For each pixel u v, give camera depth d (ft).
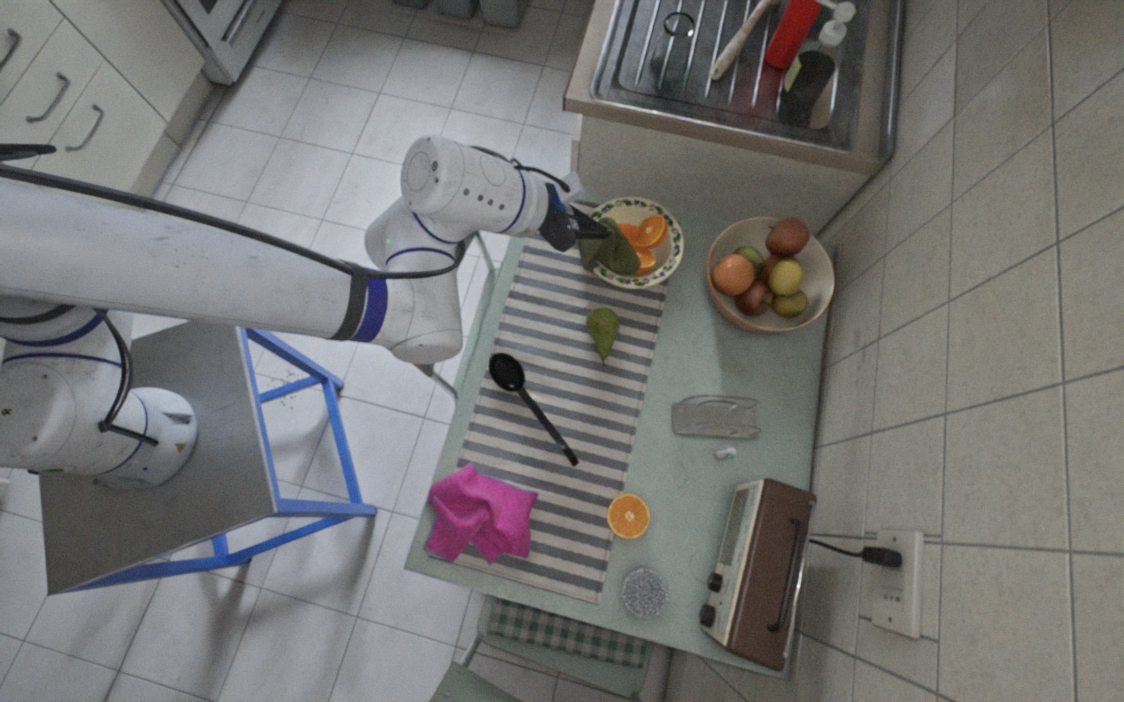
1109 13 1.766
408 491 5.371
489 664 4.890
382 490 5.374
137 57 5.622
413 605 5.045
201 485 3.342
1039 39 2.069
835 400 2.990
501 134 6.734
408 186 2.163
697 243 3.481
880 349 2.655
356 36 7.241
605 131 3.425
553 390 3.169
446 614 5.020
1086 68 1.804
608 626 2.779
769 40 3.397
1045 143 1.904
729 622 2.391
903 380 2.399
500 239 6.266
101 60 5.270
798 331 3.289
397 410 5.634
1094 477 1.432
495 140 6.706
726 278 3.013
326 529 5.258
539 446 3.066
